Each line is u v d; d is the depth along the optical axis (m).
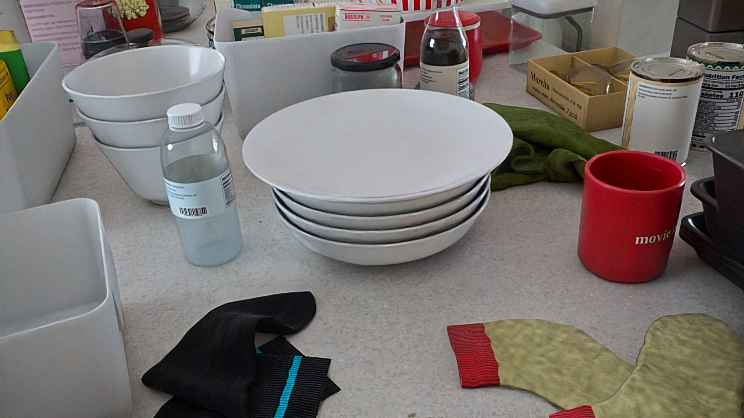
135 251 0.697
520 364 0.513
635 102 0.759
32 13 1.205
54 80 0.856
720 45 0.818
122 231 0.734
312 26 0.929
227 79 0.871
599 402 0.469
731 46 0.813
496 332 0.545
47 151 0.798
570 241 0.665
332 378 0.521
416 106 0.738
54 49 0.869
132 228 0.738
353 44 0.846
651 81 0.733
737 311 0.561
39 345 0.427
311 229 0.607
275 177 0.598
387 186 0.597
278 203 0.634
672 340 0.524
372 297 0.606
